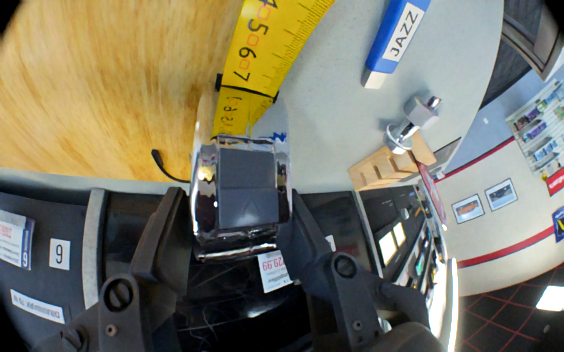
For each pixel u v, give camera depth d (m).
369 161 0.176
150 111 0.055
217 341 0.103
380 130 0.121
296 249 0.054
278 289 0.176
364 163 0.183
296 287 0.189
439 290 0.592
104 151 0.063
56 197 0.079
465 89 0.071
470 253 1.362
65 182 0.068
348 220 0.328
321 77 0.064
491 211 1.162
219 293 0.137
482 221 1.296
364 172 0.182
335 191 0.350
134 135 0.064
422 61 0.054
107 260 0.083
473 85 0.064
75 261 0.056
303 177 0.199
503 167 1.018
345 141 0.129
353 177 0.198
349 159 0.173
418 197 1.038
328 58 0.055
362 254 0.301
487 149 1.304
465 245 1.495
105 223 0.098
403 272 0.343
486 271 0.956
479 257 1.177
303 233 0.051
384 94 0.079
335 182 0.265
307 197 0.290
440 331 0.389
